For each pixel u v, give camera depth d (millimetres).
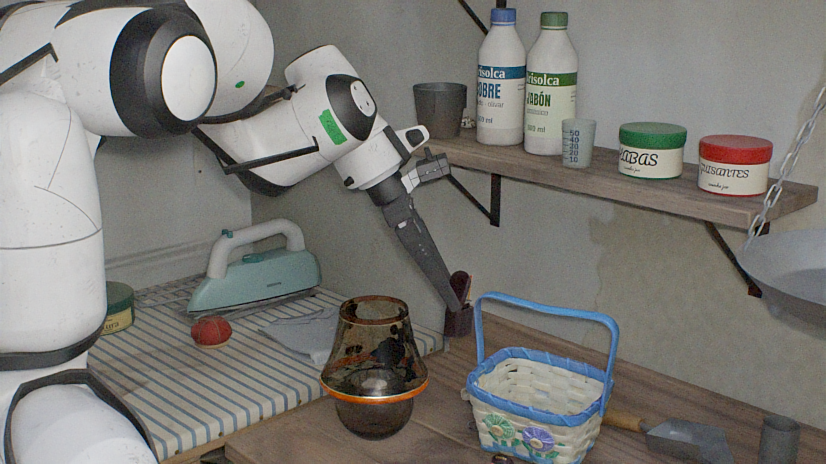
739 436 1392
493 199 1681
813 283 1044
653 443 1410
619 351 1558
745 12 1300
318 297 1982
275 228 1929
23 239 757
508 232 1677
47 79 793
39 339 784
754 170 1207
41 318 777
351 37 1860
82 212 783
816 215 1285
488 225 1707
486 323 1705
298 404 1586
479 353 1423
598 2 1457
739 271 1321
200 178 2096
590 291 1577
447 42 1688
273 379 1618
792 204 1228
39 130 751
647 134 1281
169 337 1783
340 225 1998
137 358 1694
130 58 768
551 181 1352
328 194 2005
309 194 2051
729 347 1416
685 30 1366
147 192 2019
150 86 771
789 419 1262
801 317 938
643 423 1457
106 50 778
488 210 1699
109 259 1991
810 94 1258
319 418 1533
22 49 807
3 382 833
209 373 1639
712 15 1334
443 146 1497
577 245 1577
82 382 865
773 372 1375
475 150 1471
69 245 777
